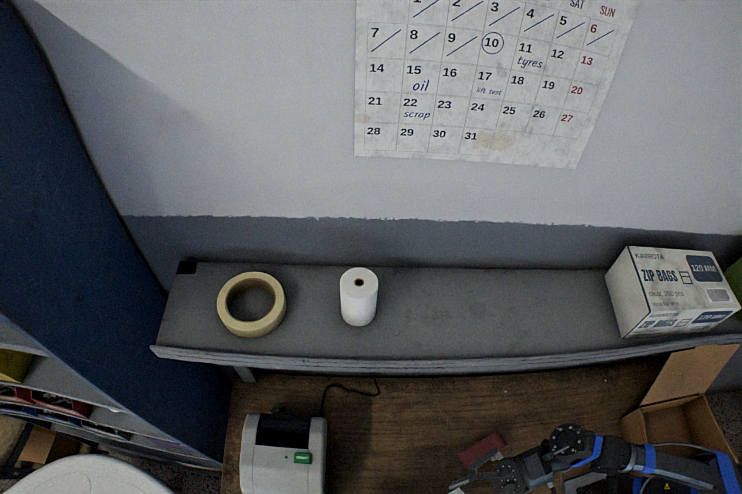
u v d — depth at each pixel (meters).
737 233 0.602
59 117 0.391
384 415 1.002
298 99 0.437
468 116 0.449
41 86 0.349
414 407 1.017
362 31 0.370
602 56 0.367
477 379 1.067
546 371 1.112
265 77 0.413
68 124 0.413
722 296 0.521
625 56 0.364
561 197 0.551
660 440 0.901
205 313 0.594
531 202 0.561
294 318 0.596
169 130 0.463
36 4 0.309
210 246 0.648
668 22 0.322
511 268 0.690
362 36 0.375
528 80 0.405
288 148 0.493
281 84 0.421
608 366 1.077
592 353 0.547
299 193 0.554
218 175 0.526
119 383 0.552
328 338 0.578
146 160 0.499
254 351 0.560
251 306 0.606
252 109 0.446
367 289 0.538
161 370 0.717
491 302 0.622
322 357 0.559
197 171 0.519
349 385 1.052
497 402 1.023
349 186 0.544
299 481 0.756
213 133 0.471
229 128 0.466
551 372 1.075
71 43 0.346
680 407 0.961
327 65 0.404
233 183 0.538
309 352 0.563
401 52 0.388
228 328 0.570
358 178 0.532
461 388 1.051
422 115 0.451
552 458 0.502
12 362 0.568
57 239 0.412
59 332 0.409
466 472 0.901
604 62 0.373
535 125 0.453
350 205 0.572
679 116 0.416
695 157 0.466
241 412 0.987
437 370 0.562
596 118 0.436
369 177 0.531
